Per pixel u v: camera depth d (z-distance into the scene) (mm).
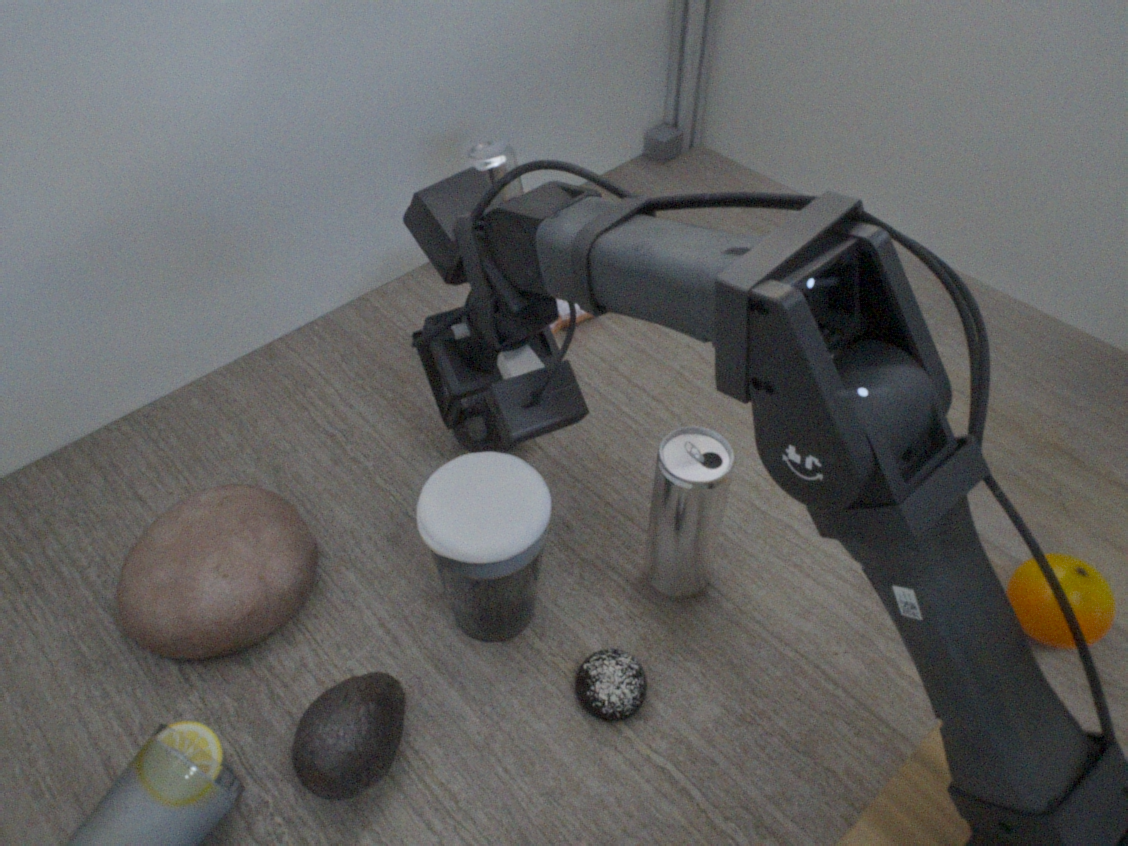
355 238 995
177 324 898
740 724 679
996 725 467
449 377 731
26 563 788
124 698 698
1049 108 904
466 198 661
